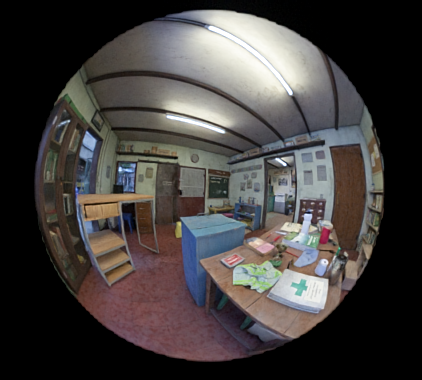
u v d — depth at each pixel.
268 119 1.385
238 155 3.449
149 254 1.178
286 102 0.840
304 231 0.523
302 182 1.557
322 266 0.131
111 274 0.429
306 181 1.468
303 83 0.369
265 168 2.472
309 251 0.311
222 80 0.759
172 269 0.976
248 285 0.244
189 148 3.083
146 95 0.861
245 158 2.899
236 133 2.049
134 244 1.311
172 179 2.780
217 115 1.518
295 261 0.298
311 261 0.227
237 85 0.811
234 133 2.017
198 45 0.259
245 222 2.674
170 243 1.668
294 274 0.198
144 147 2.389
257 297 0.172
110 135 1.359
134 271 0.711
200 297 0.468
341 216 0.636
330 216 0.881
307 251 0.324
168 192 2.719
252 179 2.882
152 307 0.318
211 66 0.552
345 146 0.512
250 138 2.252
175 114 1.381
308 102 0.607
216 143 2.670
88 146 2.002
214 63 0.508
